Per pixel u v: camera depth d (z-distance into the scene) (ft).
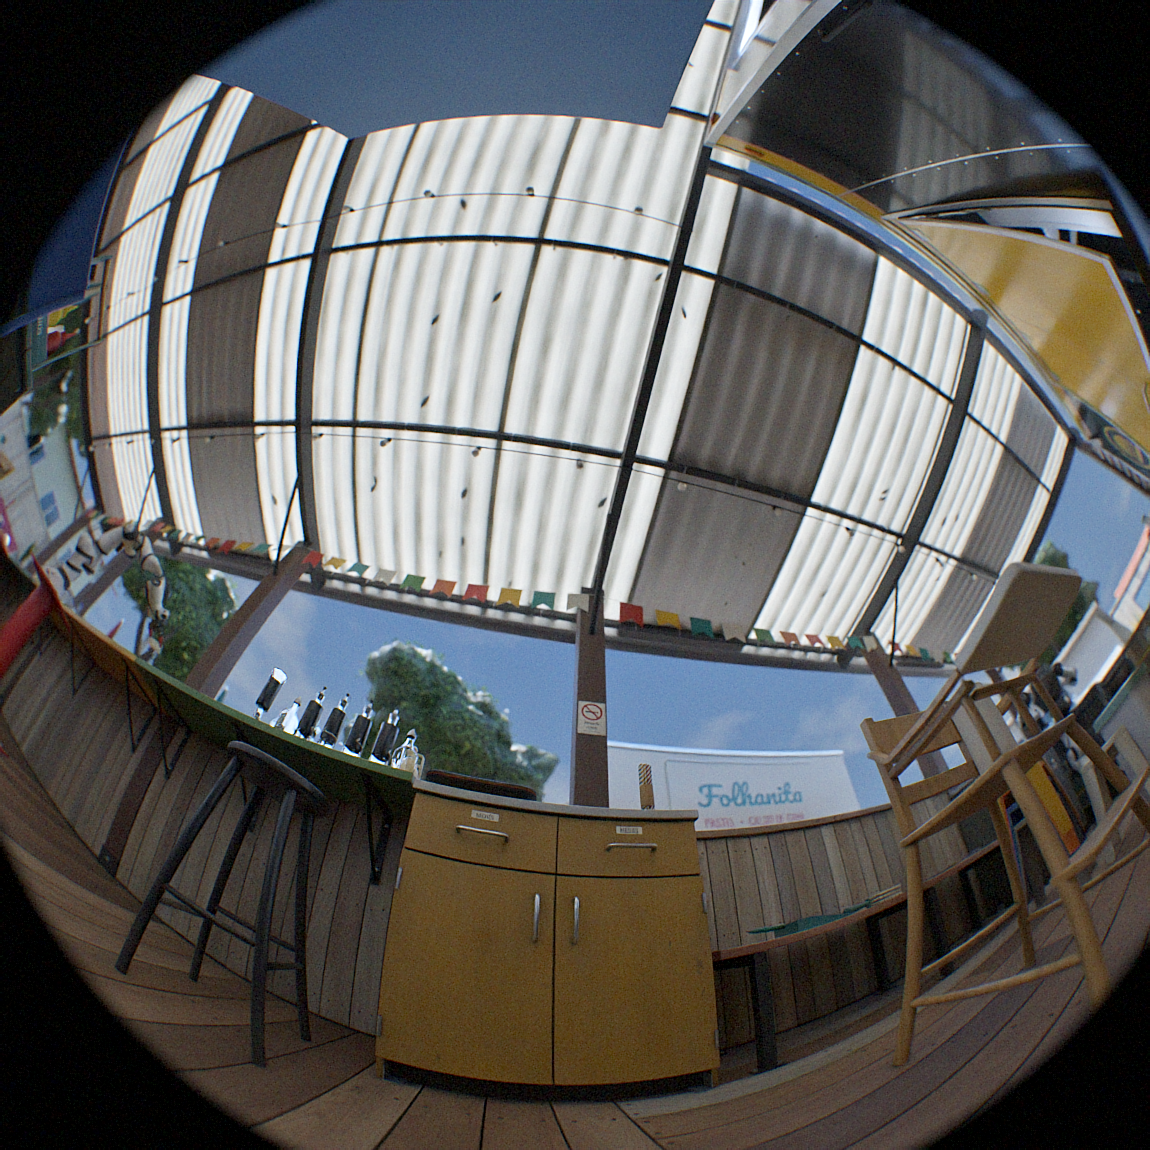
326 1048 0.817
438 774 3.142
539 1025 1.504
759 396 7.109
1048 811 1.911
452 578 9.246
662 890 2.684
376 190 4.114
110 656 2.654
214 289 4.312
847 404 7.044
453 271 5.544
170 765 2.788
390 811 3.773
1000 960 0.962
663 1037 1.488
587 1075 1.144
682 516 8.430
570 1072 1.157
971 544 8.871
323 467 7.493
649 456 7.775
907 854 1.705
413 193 4.345
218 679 4.512
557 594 9.401
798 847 4.455
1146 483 2.763
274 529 8.211
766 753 13.825
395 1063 0.924
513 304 6.081
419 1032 1.199
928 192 1.868
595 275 5.750
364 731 3.629
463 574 9.064
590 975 1.954
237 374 5.871
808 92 1.174
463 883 2.423
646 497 8.298
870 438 7.346
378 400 6.788
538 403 7.106
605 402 7.203
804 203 4.144
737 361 6.745
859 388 6.809
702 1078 1.170
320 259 4.429
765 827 4.670
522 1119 0.625
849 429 7.313
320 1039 0.918
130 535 3.219
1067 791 3.225
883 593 8.995
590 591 8.395
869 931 3.029
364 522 8.333
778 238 5.138
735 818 11.265
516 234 5.207
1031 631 1.496
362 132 1.662
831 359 6.466
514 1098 0.913
